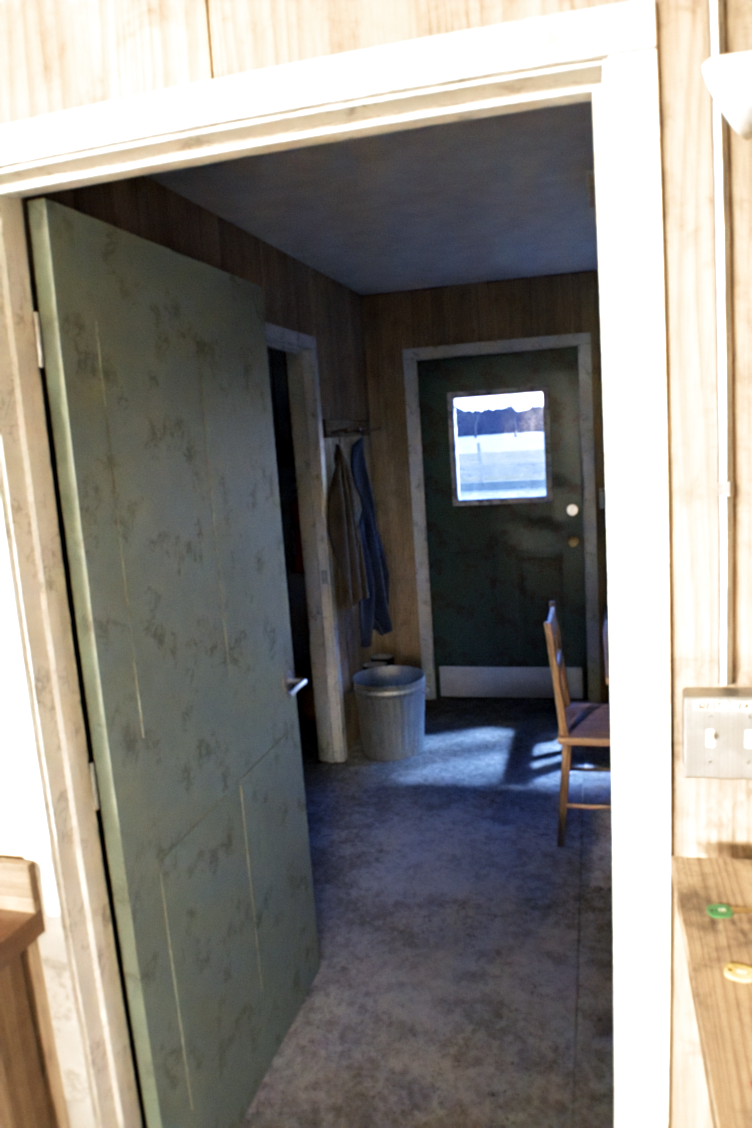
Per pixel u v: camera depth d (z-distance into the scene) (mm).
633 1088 1140
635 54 927
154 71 1088
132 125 1095
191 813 1709
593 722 3149
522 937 2558
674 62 929
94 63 1108
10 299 1249
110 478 1454
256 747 2046
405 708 4014
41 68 1129
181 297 1724
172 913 1610
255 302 2112
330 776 3912
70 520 1370
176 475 1680
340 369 4233
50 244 1299
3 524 1253
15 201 1280
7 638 1286
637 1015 1120
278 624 2212
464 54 974
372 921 2701
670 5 920
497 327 4510
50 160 1147
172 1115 1584
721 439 967
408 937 2600
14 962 1355
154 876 1557
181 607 1686
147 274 1591
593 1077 1969
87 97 1118
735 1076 643
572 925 2601
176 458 1681
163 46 1079
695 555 1015
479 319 4527
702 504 1003
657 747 1053
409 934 2615
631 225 959
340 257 3659
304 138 1099
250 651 2018
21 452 1286
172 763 1639
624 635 1042
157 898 1565
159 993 1558
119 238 1496
